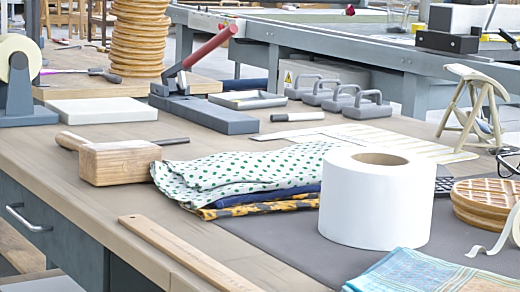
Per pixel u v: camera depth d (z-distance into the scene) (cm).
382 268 101.4
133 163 135.4
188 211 125.1
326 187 115.8
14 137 164.1
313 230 119.5
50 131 170.9
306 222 122.8
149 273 106.4
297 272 103.9
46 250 144.9
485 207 123.1
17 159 148.2
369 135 184.3
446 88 397.4
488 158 170.3
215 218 122.1
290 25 440.9
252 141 172.8
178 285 100.4
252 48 505.6
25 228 152.9
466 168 161.0
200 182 127.8
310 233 118.1
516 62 486.8
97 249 126.9
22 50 173.3
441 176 147.1
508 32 360.9
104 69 290.4
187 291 98.7
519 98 429.0
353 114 201.4
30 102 175.5
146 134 173.4
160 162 138.1
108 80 264.9
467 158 168.3
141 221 117.1
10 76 172.0
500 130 171.5
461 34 350.2
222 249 110.2
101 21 928.6
